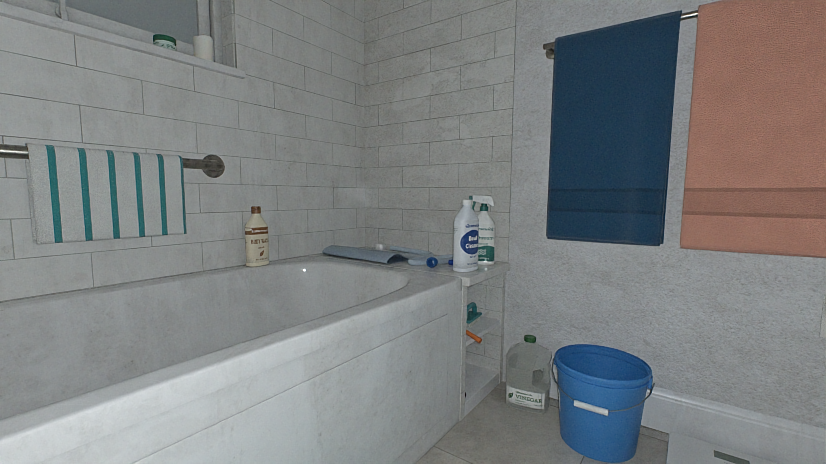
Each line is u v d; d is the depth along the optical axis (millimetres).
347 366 845
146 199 1110
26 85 952
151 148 1178
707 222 1092
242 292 1360
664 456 1141
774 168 1002
